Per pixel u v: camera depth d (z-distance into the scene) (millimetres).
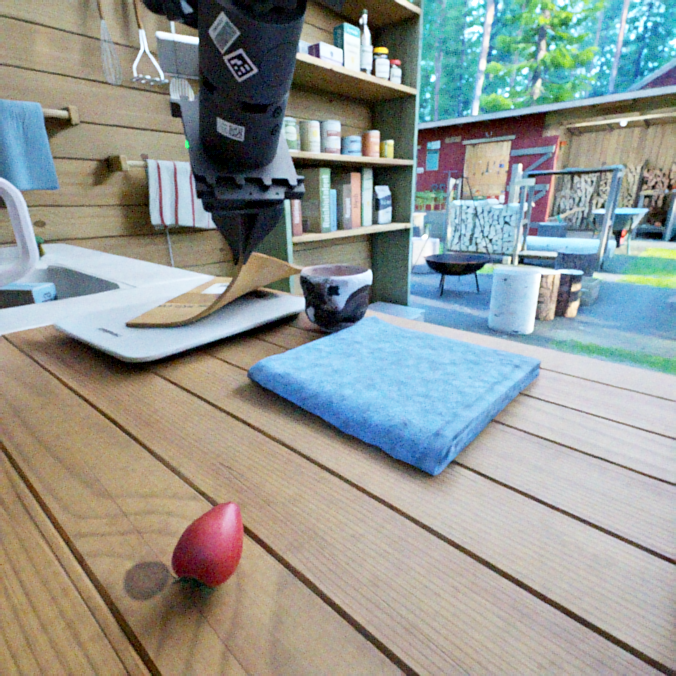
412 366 307
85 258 931
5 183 434
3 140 999
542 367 342
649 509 194
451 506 194
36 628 146
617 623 145
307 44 1592
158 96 1326
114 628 145
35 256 462
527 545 174
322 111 1842
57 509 198
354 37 1648
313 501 198
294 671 131
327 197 1651
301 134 1548
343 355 329
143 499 202
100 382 326
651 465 224
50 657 137
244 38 225
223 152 294
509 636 140
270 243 1571
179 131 1392
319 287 397
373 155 1828
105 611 151
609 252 5469
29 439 254
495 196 10692
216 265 1586
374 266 2322
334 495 201
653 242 7536
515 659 134
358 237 2198
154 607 152
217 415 274
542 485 208
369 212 1995
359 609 149
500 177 11058
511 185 7795
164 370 345
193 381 324
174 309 444
